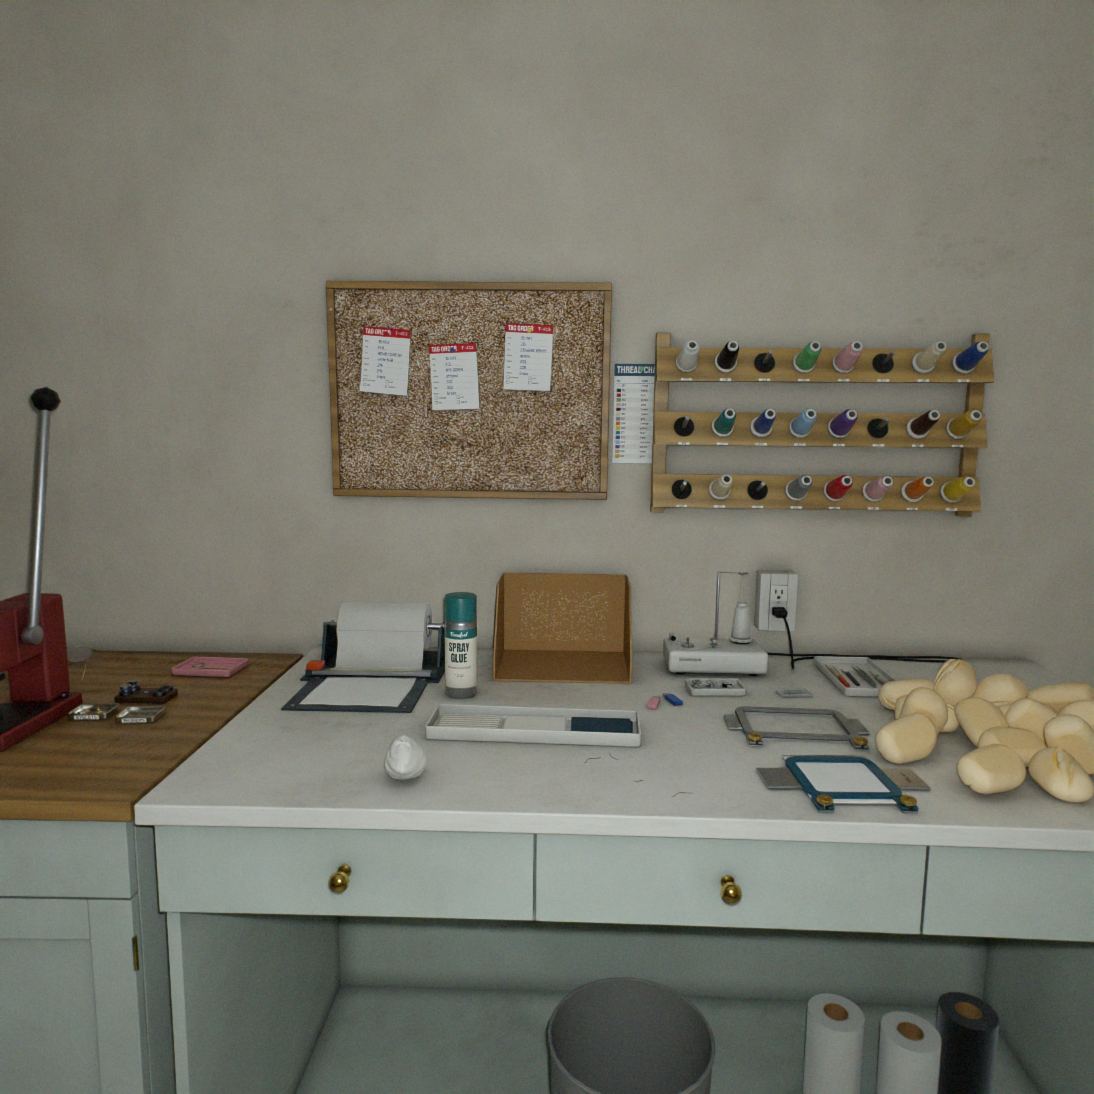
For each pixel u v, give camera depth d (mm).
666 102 1567
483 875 1053
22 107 1608
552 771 1142
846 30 1538
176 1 1568
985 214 1581
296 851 1056
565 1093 1244
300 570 1739
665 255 1612
